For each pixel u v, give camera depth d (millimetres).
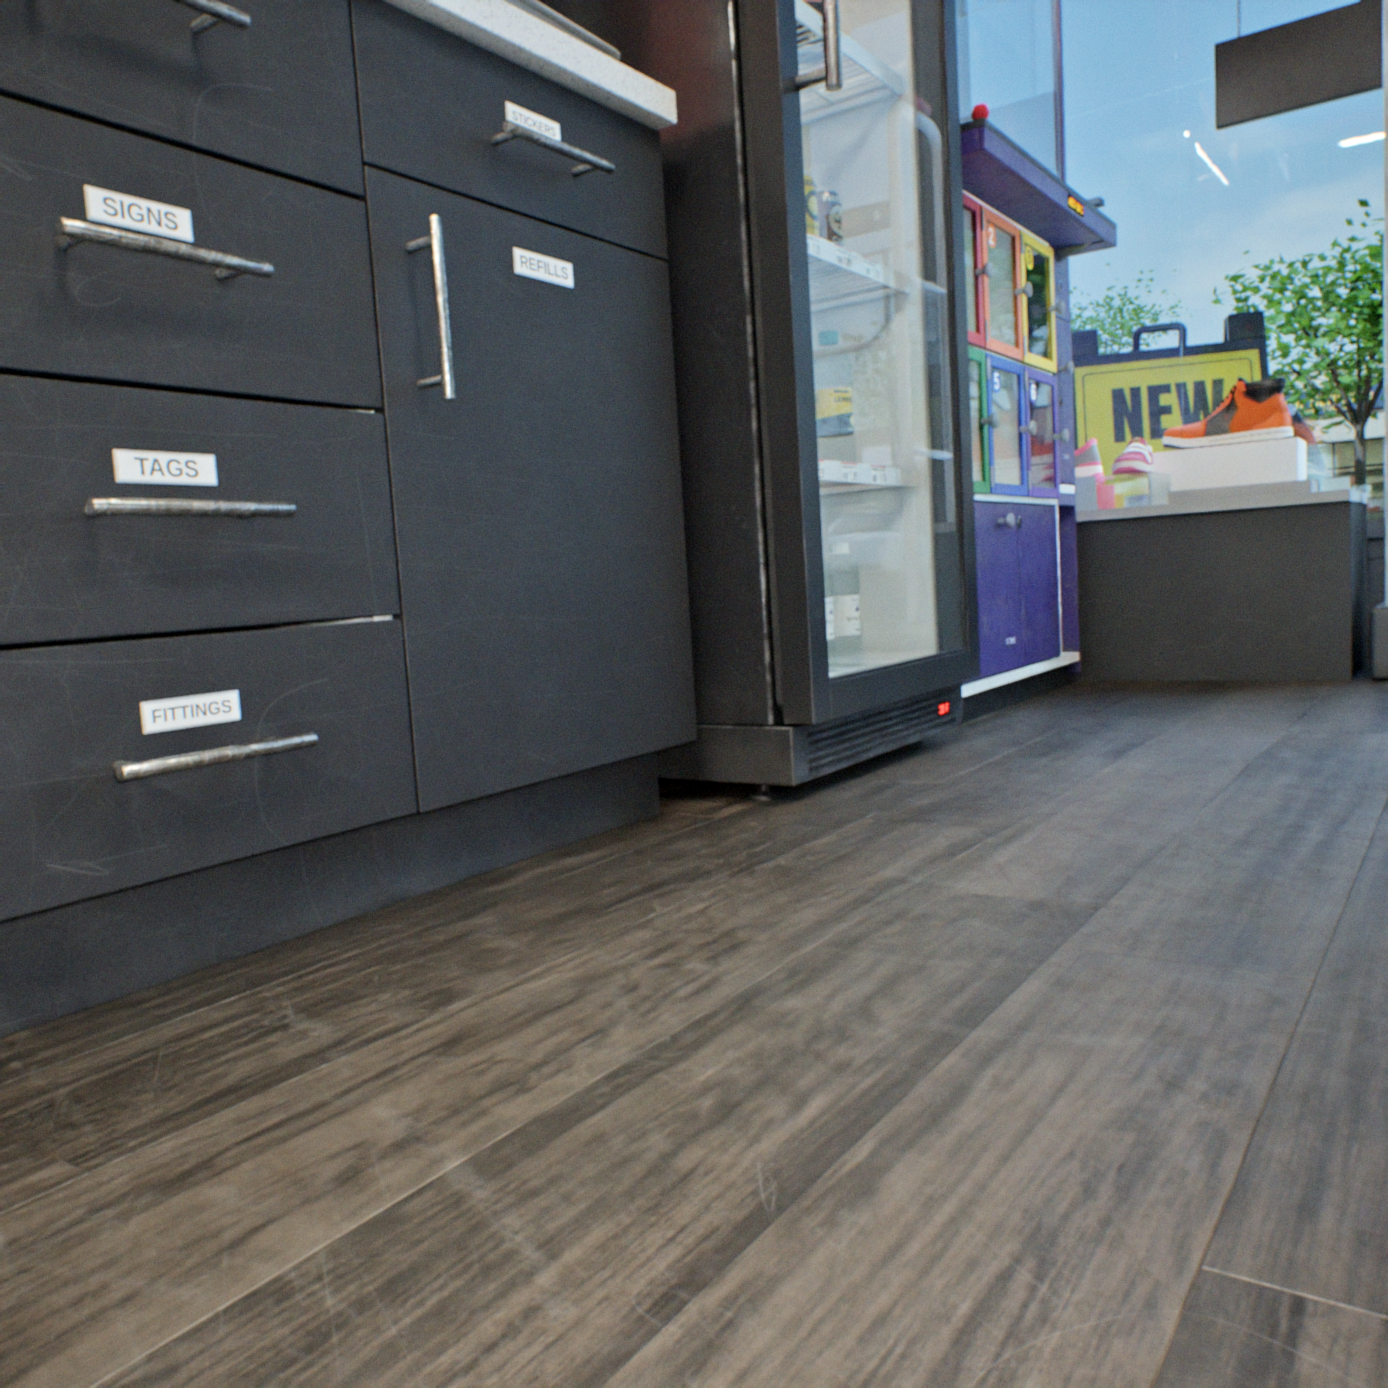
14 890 811
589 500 1324
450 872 1244
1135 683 2750
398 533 1094
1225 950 896
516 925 1080
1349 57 2882
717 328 1518
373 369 1068
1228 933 935
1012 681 2488
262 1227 583
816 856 1271
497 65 1199
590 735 1327
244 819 960
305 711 1009
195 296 922
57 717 835
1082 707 2376
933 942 958
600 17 1567
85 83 849
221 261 893
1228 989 817
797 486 1477
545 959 976
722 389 1524
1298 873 1092
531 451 1244
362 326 1058
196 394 1023
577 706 1308
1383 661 2496
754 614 1536
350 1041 821
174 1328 505
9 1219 606
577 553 1307
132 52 878
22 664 815
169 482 903
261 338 971
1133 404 3883
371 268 1070
